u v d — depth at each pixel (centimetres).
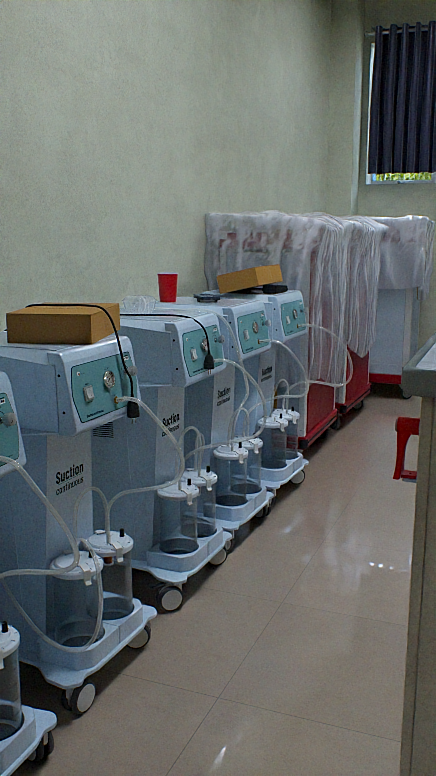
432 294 639.1
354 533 329.0
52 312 204.0
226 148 419.7
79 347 197.2
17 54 247.5
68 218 282.5
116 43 303.9
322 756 190.1
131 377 209.9
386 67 610.9
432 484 113.6
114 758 189.4
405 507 359.4
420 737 122.5
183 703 211.5
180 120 363.4
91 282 300.9
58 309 211.4
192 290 392.3
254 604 267.2
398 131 606.6
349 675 224.7
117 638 218.7
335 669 227.8
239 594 274.5
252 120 453.9
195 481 277.0
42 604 213.2
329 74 607.7
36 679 222.7
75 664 206.3
